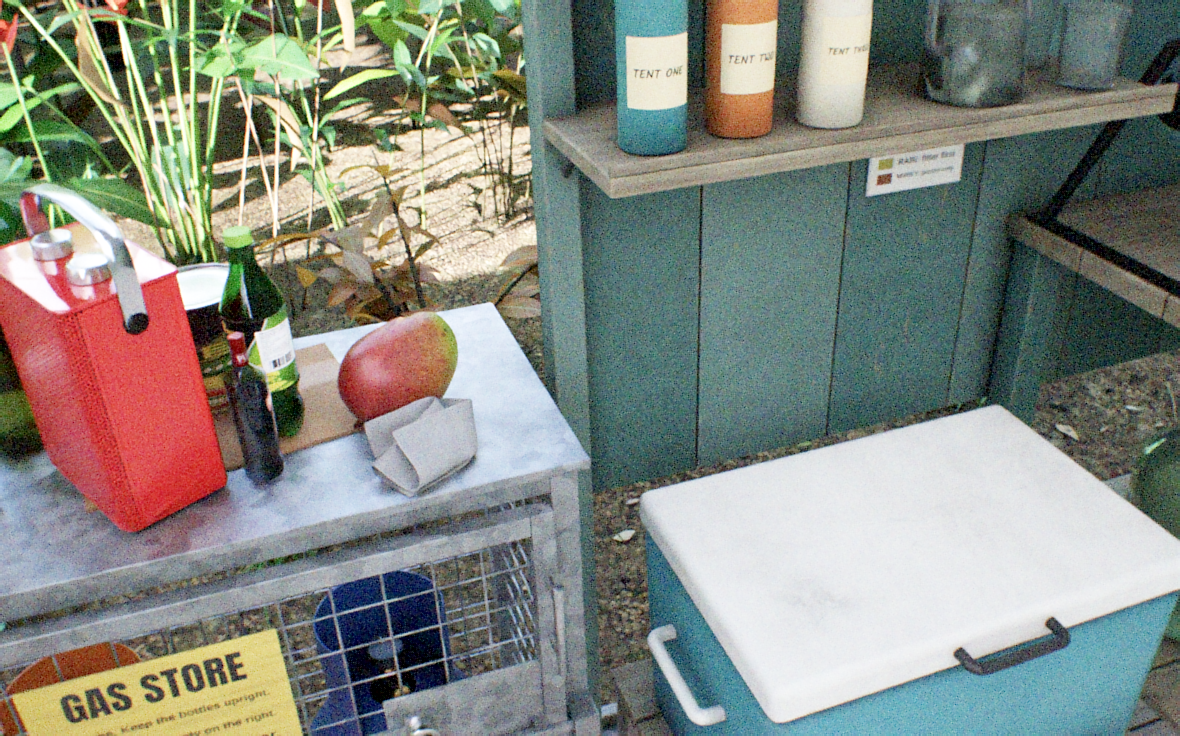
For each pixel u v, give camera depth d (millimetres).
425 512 1023
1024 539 1215
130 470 930
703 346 1467
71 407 907
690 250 1386
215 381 1114
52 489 1028
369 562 998
